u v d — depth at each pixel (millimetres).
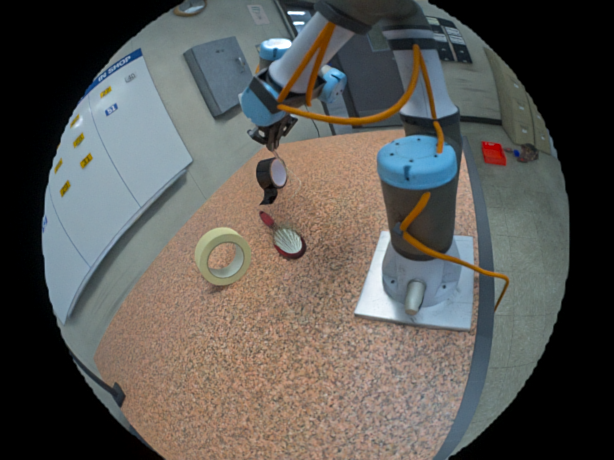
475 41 1478
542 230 1081
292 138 1970
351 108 3173
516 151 1707
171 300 530
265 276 488
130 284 950
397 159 224
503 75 1337
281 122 481
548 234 1025
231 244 614
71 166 589
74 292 644
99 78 524
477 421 563
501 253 1171
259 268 511
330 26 160
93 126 650
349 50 2472
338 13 151
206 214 805
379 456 184
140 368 391
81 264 697
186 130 1147
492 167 1761
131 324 511
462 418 178
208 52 1034
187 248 683
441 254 258
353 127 3405
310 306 400
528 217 1224
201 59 1012
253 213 690
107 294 830
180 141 1115
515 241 1169
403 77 252
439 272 279
